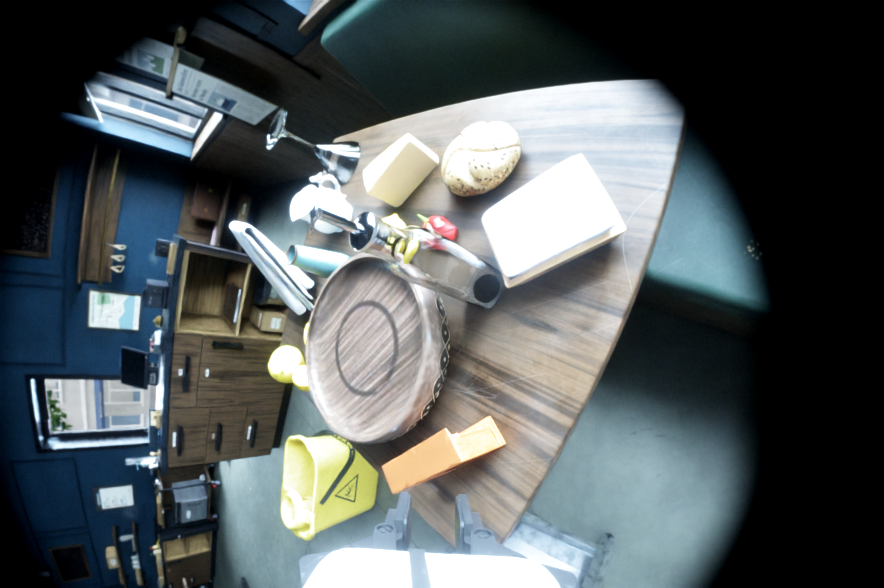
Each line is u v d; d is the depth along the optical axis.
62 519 3.115
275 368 0.649
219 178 2.933
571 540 0.749
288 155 1.744
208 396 1.870
